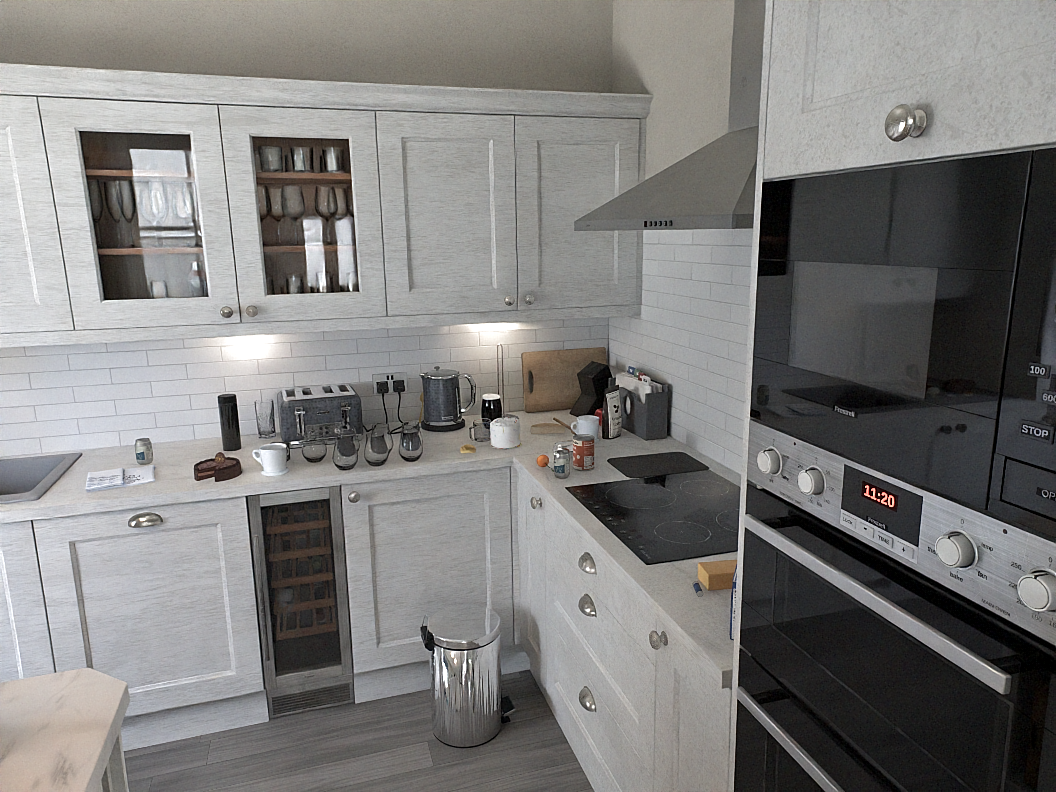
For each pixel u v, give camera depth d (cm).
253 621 253.6
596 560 199.7
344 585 260.5
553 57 307.9
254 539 243.4
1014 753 82.0
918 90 87.2
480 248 280.9
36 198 236.0
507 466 267.6
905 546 93.7
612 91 317.4
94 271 244.5
